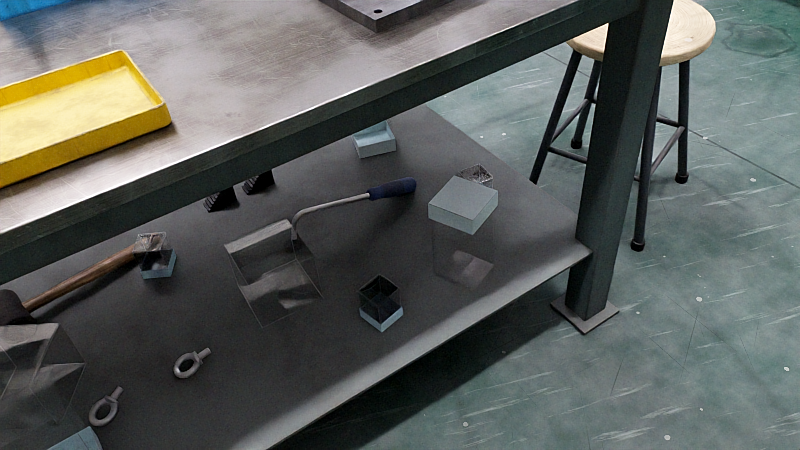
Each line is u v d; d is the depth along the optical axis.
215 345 1.142
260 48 0.747
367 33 0.756
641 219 1.472
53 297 1.217
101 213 0.629
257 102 0.664
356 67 0.702
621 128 1.046
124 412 1.058
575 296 1.357
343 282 1.229
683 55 1.262
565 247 1.255
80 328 1.192
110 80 0.709
